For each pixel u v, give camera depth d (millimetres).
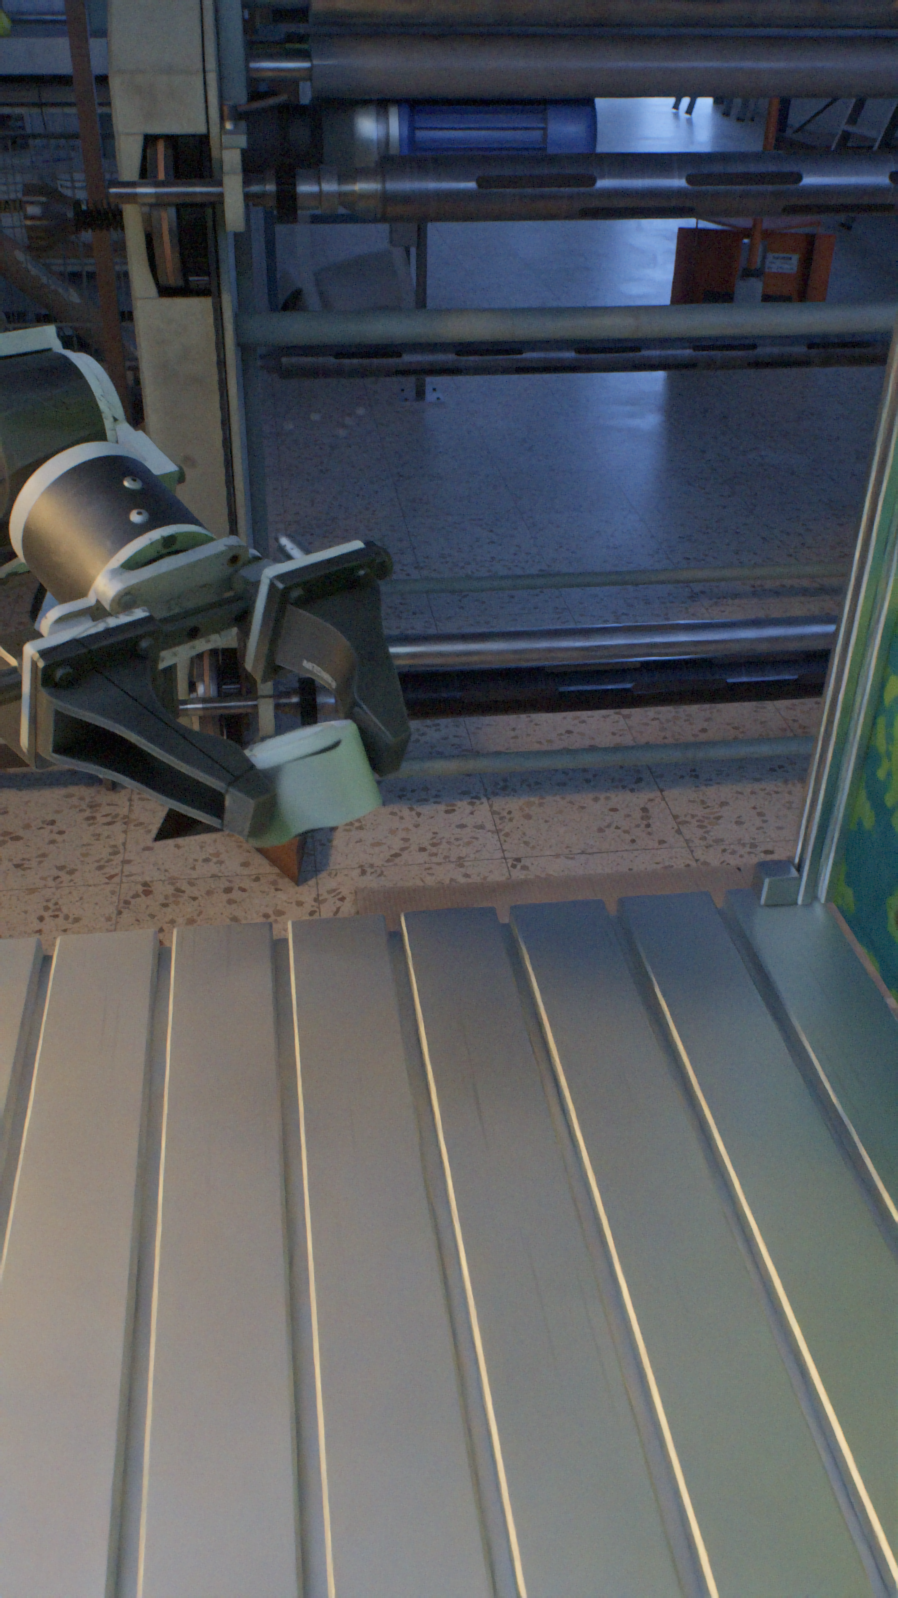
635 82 1819
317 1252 509
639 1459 441
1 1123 563
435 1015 623
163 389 1728
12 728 516
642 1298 493
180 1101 575
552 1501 429
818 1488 433
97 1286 495
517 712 1928
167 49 1548
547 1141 558
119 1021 617
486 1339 478
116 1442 444
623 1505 428
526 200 1549
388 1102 575
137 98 1546
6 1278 498
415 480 3587
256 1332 480
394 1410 455
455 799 2250
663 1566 412
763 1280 515
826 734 655
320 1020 619
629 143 9803
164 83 1541
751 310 1998
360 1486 432
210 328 1694
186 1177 539
